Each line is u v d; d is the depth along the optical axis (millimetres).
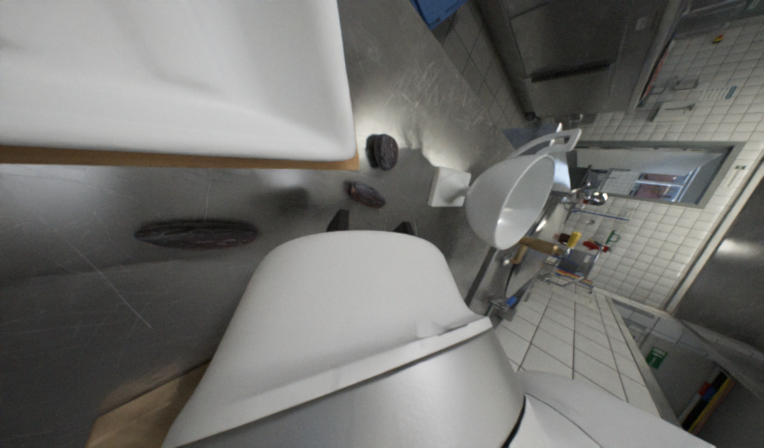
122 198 62
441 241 223
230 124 51
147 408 81
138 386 84
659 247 2452
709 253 2191
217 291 90
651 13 834
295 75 57
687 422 2015
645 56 1021
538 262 683
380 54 99
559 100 1534
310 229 110
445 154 167
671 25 848
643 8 825
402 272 61
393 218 153
